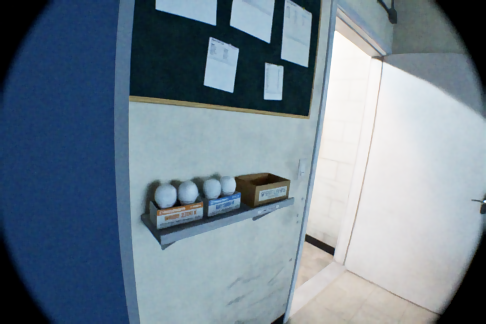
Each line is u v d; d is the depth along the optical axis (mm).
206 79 689
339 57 2135
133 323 211
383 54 1720
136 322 213
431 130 1506
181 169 713
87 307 177
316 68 1078
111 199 177
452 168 1412
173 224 604
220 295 968
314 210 2484
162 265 739
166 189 587
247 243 1011
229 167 844
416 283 1604
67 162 150
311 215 2518
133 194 628
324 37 1072
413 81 1568
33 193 138
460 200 1374
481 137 1242
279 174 1059
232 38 718
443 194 1465
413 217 1633
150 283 721
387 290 1797
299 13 900
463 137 1343
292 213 1209
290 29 884
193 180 752
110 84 159
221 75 722
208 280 898
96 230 173
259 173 964
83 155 157
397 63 1641
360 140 1975
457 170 1387
